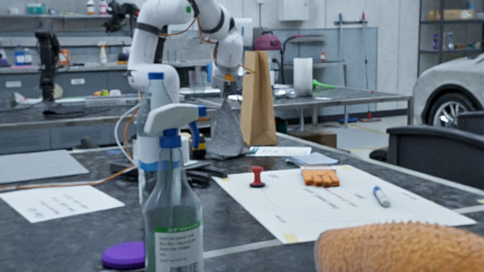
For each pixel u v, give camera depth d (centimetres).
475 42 935.8
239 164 193.7
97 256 116.4
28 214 144.7
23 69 615.9
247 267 109.1
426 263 31.5
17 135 624.4
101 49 661.6
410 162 310.3
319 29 834.1
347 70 797.5
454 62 579.4
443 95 584.2
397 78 900.2
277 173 179.1
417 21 902.7
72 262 113.8
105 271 109.0
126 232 129.7
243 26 772.8
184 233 96.5
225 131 208.6
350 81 866.1
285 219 135.2
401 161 313.9
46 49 355.0
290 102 361.8
